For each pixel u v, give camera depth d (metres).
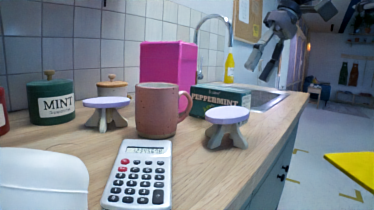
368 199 1.416
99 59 0.676
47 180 0.103
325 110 4.905
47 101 0.380
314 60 6.615
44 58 0.522
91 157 0.282
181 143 0.353
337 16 4.096
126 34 0.743
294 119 0.552
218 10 1.252
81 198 0.122
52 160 0.112
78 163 0.132
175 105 0.364
